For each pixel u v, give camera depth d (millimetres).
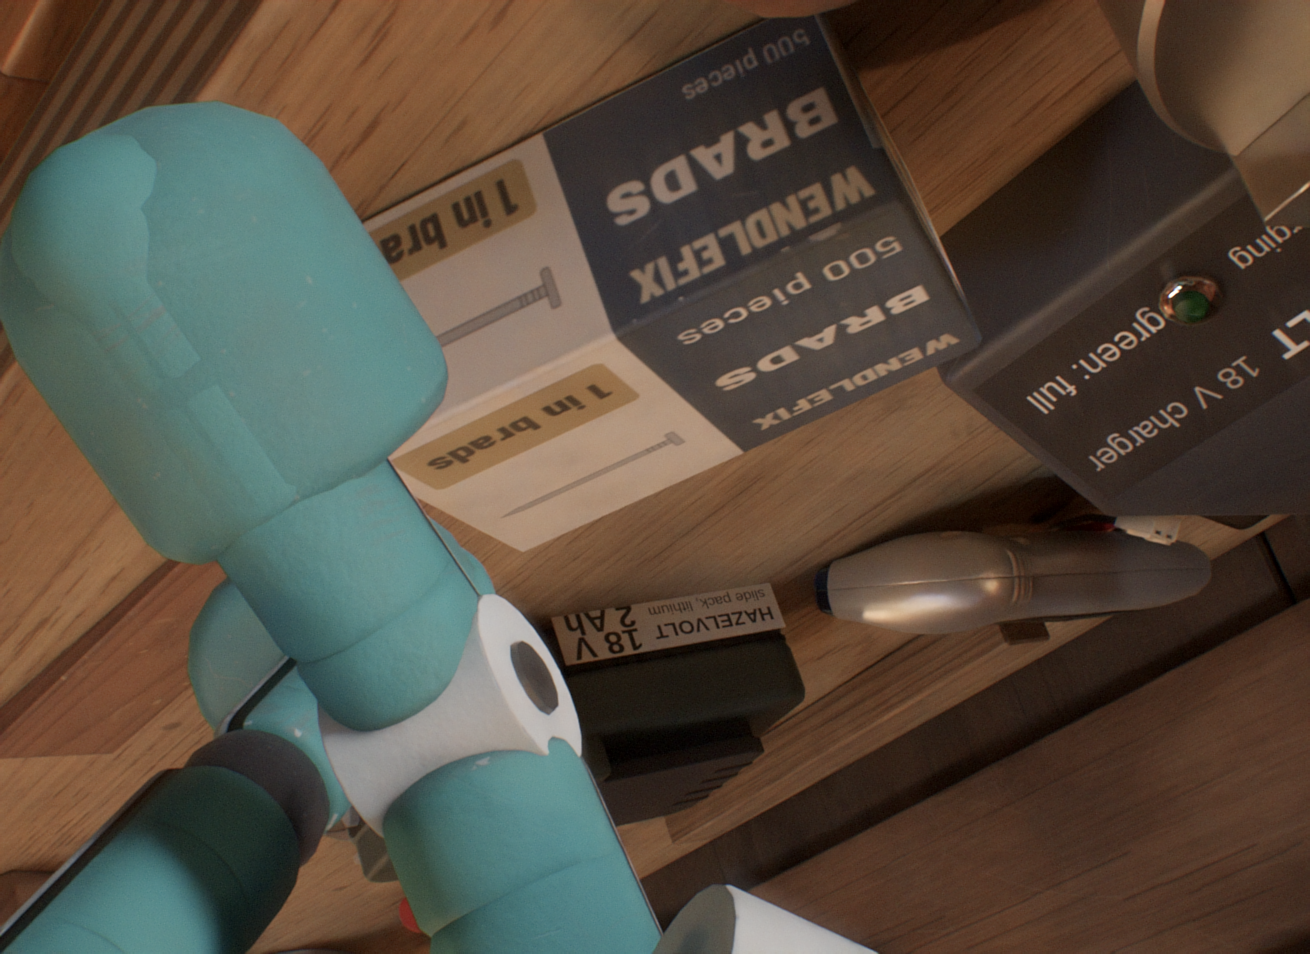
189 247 106
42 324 108
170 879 127
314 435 109
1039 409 324
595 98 252
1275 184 198
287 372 108
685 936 96
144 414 108
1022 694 700
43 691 377
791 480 419
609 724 447
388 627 113
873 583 469
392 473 116
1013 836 683
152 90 233
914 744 740
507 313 247
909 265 249
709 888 96
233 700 166
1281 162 197
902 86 275
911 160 297
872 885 735
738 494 416
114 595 355
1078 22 274
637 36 241
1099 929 653
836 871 750
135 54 237
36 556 327
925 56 269
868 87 272
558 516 293
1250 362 307
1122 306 305
